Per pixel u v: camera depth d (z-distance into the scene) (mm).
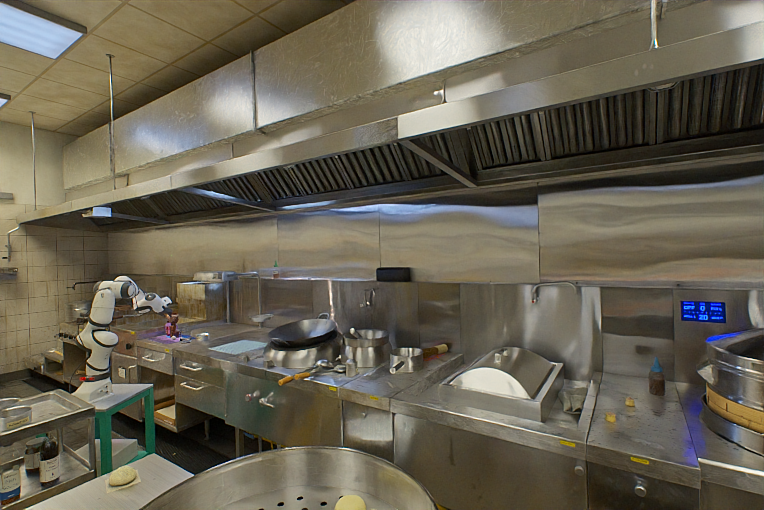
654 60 1119
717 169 1797
